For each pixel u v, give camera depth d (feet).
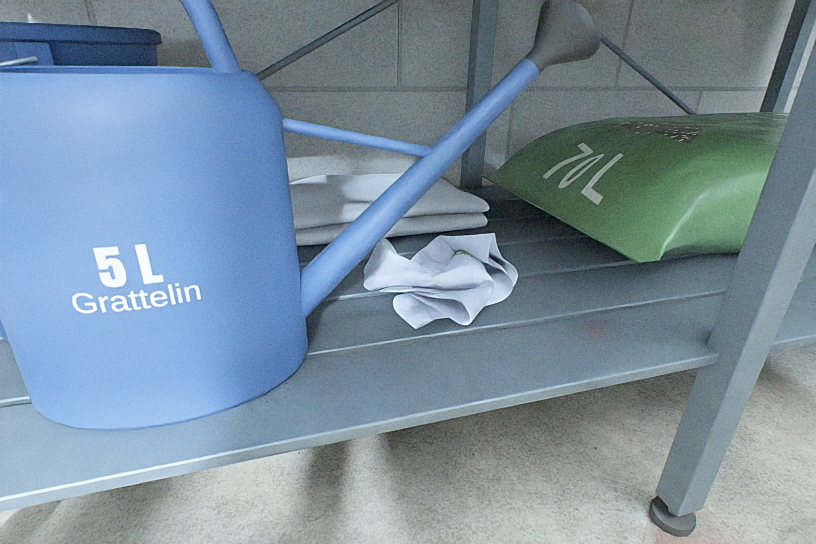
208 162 0.956
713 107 3.847
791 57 3.492
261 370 1.208
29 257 0.930
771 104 3.661
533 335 1.538
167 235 0.962
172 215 0.953
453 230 2.374
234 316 1.108
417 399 1.244
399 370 1.355
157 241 0.959
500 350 1.456
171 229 0.962
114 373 1.048
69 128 0.836
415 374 1.340
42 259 0.928
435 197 2.307
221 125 0.950
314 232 2.139
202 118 0.923
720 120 2.590
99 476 1.002
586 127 2.670
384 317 1.621
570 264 2.062
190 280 1.019
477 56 2.807
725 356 1.444
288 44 2.757
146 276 0.975
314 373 1.334
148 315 1.011
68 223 0.901
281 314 1.217
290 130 1.156
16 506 0.966
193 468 1.057
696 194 1.849
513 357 1.424
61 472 1.009
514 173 2.751
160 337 1.040
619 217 1.973
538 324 1.601
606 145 2.388
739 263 1.368
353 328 1.554
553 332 1.557
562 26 1.199
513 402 1.277
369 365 1.374
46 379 1.067
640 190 1.970
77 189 0.879
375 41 2.889
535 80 3.299
